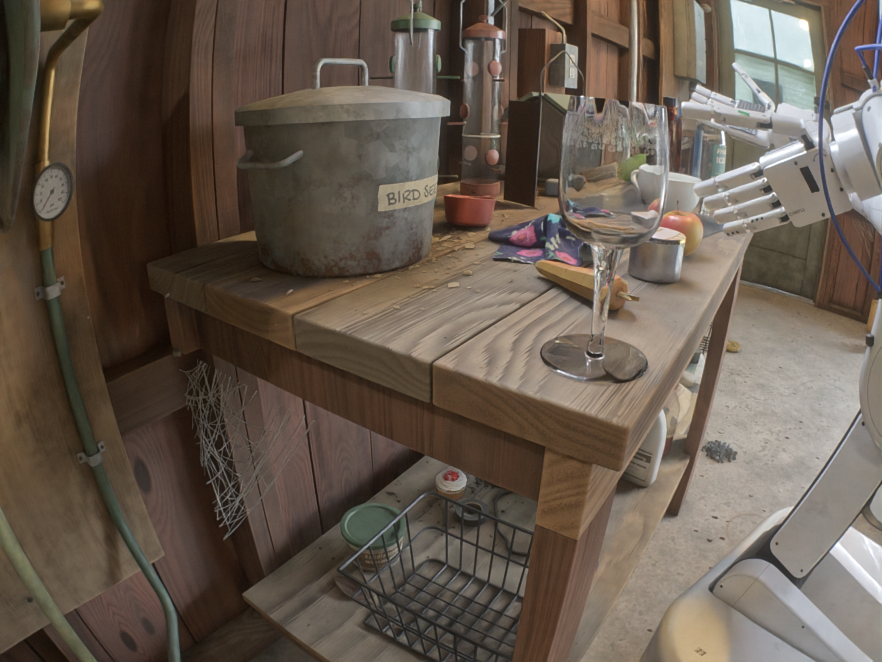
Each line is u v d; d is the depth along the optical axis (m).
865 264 2.702
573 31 1.553
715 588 0.702
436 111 0.543
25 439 0.487
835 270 2.866
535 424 0.369
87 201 0.607
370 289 0.542
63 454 0.548
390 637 0.843
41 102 0.391
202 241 0.703
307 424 1.102
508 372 0.392
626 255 0.674
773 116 0.403
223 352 0.664
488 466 0.469
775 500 1.417
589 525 0.427
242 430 0.844
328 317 0.477
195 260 0.636
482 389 0.385
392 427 0.522
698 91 0.898
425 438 0.502
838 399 1.933
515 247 0.681
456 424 0.474
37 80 0.380
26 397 0.486
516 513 1.150
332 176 0.520
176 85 0.625
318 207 0.533
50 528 0.523
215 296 0.548
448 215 0.758
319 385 0.566
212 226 0.710
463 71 1.169
